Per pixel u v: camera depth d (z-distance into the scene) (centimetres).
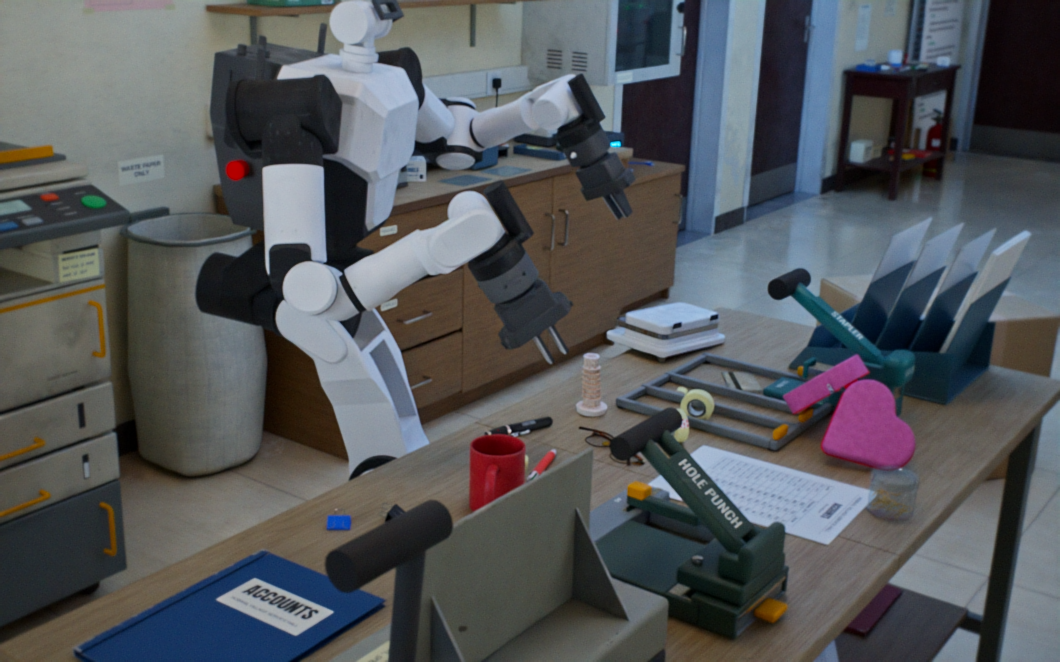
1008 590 251.6
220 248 349.0
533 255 431.0
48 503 280.0
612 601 134.3
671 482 155.6
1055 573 325.0
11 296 261.8
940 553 334.0
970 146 957.4
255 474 370.8
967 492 195.5
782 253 638.0
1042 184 831.1
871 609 254.7
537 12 493.3
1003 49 926.5
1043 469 388.1
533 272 189.4
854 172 819.2
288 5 371.4
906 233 234.0
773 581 156.9
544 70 497.8
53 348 272.7
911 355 215.8
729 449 205.8
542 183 426.4
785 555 171.4
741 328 268.0
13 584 277.0
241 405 365.0
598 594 135.3
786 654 148.1
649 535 169.6
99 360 283.1
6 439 267.9
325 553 168.9
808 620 155.5
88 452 286.0
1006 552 249.4
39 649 145.3
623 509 176.9
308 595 156.4
